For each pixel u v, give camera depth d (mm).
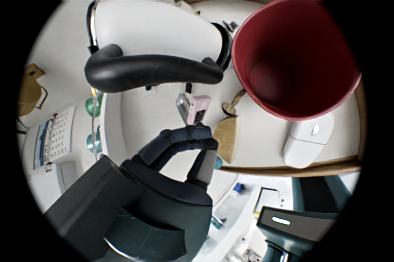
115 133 138
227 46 69
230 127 128
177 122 334
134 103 264
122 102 231
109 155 77
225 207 590
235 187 832
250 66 60
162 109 325
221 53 81
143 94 290
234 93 122
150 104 304
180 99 304
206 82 61
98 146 75
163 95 356
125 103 239
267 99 66
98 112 110
